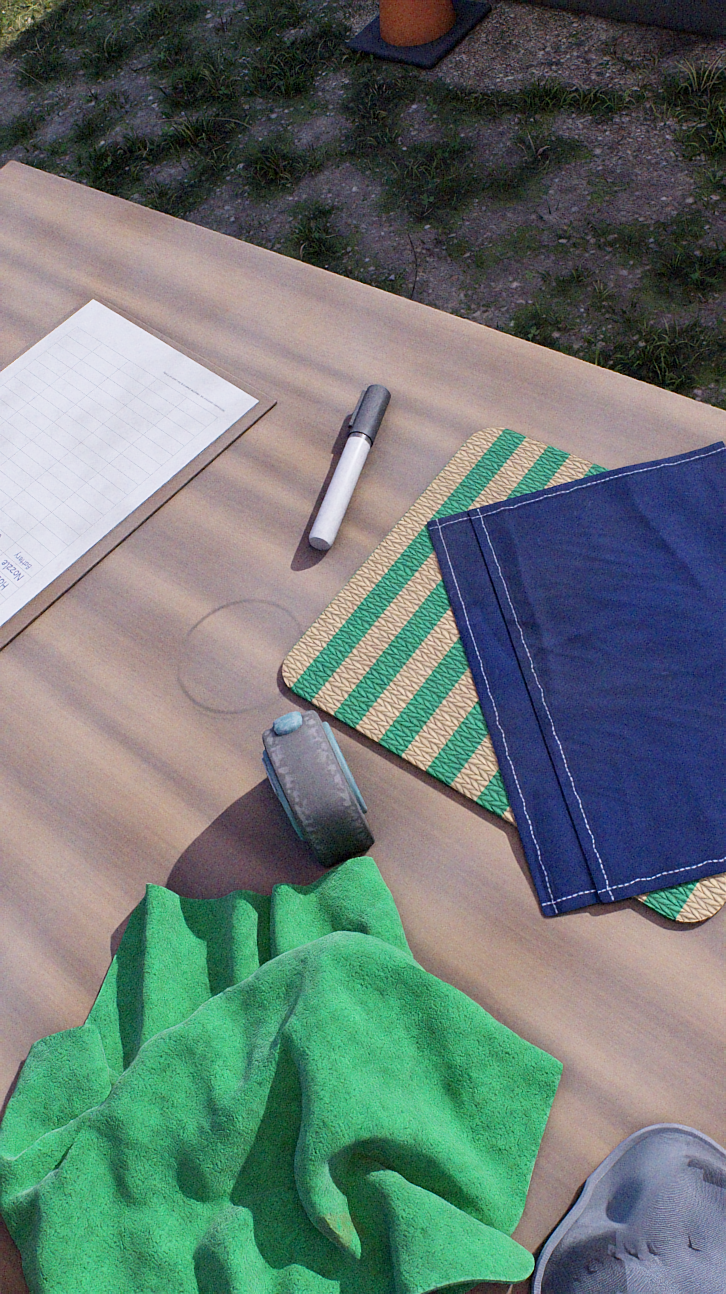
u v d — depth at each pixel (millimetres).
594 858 531
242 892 544
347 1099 457
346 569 667
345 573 666
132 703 646
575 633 602
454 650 615
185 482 733
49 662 676
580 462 670
